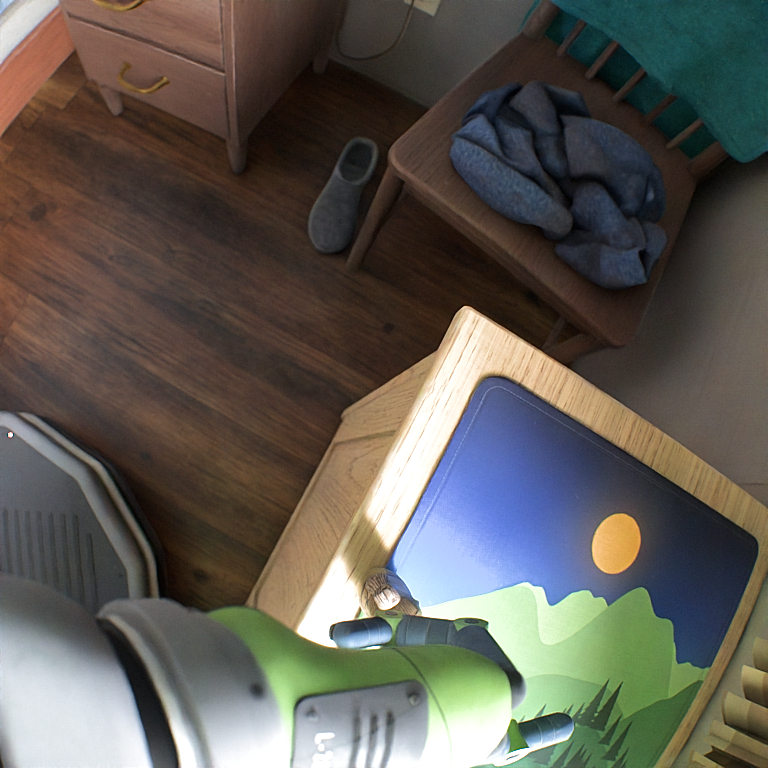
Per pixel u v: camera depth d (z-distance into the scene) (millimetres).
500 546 361
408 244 1152
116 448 984
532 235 700
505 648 352
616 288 662
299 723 117
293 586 566
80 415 976
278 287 1087
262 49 758
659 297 938
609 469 385
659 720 368
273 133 1130
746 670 295
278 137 1131
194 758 85
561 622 362
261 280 1083
